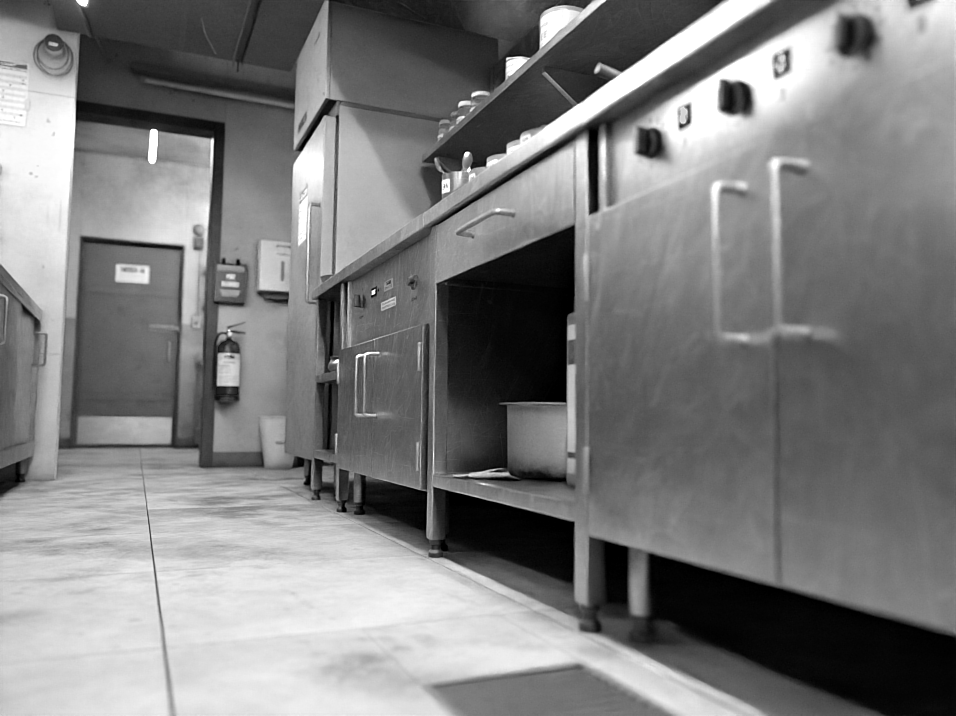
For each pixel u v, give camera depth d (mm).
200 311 8043
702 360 989
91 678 1001
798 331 826
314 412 3169
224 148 5180
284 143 5341
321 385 3184
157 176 7963
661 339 1068
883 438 745
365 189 3393
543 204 1424
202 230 8061
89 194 7701
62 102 4079
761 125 957
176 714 884
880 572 742
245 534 2224
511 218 1546
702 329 992
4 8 4001
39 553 1888
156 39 4193
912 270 725
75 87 4109
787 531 849
